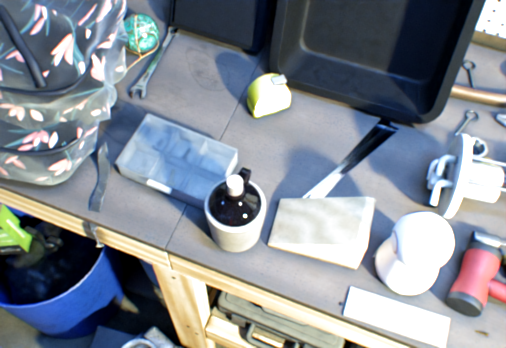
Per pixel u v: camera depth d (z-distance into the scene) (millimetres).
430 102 1074
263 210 912
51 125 946
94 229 1027
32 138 943
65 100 894
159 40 1207
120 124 1105
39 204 1055
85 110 962
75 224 1071
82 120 974
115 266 1714
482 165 950
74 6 901
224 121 1109
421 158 1068
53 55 873
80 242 1706
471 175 938
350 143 1084
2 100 902
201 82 1154
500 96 1106
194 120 1110
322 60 1170
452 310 931
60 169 966
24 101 880
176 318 1386
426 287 921
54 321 1623
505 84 1151
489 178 935
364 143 1083
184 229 1000
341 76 1138
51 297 1644
